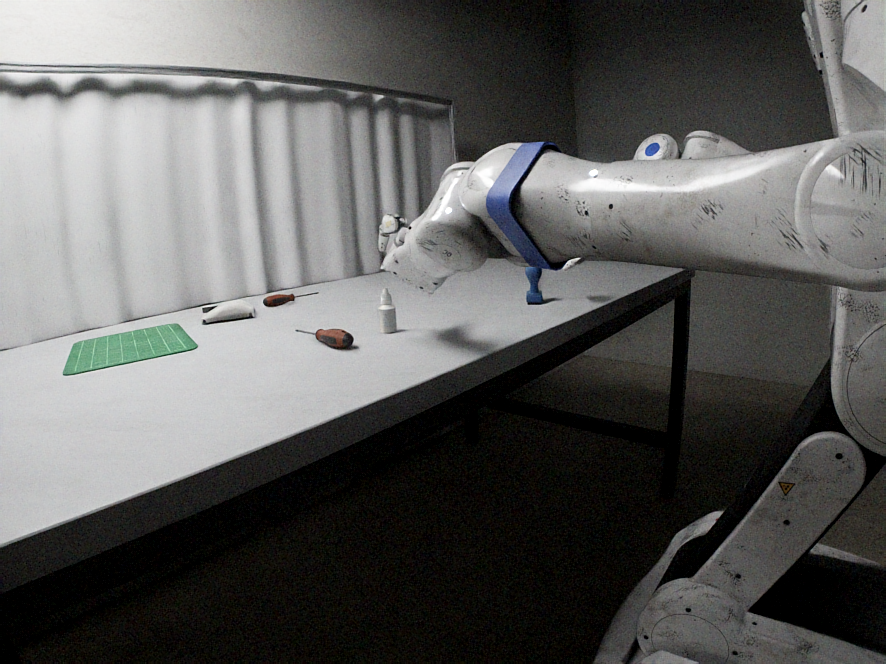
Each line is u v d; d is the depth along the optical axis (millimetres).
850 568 533
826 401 433
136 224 1077
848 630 531
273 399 508
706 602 517
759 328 2385
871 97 231
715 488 1521
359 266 1607
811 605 563
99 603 1111
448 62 1952
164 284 1143
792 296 2235
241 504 398
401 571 1298
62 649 947
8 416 479
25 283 890
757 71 2087
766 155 256
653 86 2473
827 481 432
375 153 1611
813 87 1926
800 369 2268
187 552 362
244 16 1278
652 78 2464
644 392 2435
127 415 478
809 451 442
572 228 383
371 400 490
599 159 2793
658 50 2397
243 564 1336
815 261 234
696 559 582
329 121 1439
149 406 503
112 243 1033
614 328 946
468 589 1210
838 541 1131
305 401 498
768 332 2355
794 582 578
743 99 2175
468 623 1091
